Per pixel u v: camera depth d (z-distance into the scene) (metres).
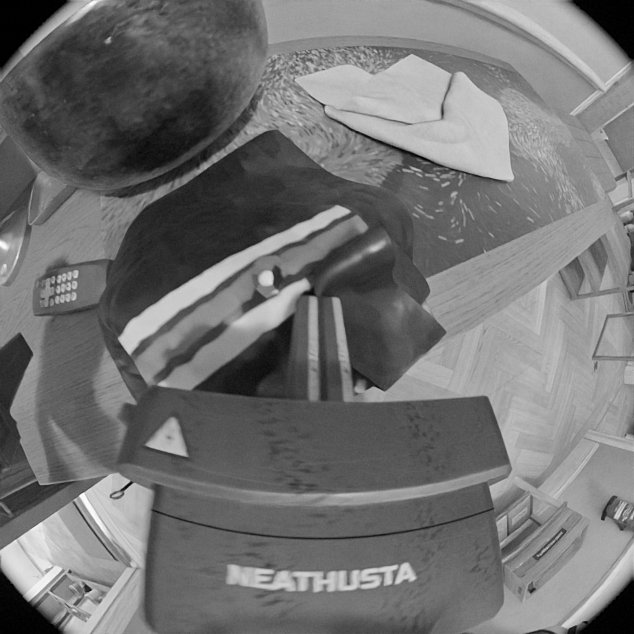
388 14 0.199
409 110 0.209
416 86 0.235
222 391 0.118
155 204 0.188
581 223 0.249
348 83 0.221
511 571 0.481
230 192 0.196
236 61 0.106
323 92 0.222
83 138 0.080
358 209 0.156
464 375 1.040
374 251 0.100
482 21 0.175
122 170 0.128
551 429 1.066
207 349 0.115
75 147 0.083
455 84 0.220
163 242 0.154
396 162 0.221
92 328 0.191
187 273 0.125
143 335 0.109
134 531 0.853
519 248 0.229
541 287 1.114
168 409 0.051
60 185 0.192
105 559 0.769
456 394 1.031
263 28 0.102
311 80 0.223
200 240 0.150
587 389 1.113
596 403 1.120
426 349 0.175
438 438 0.052
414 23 0.218
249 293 0.119
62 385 0.183
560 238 0.239
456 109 0.209
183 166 0.206
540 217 0.234
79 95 0.052
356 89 0.221
